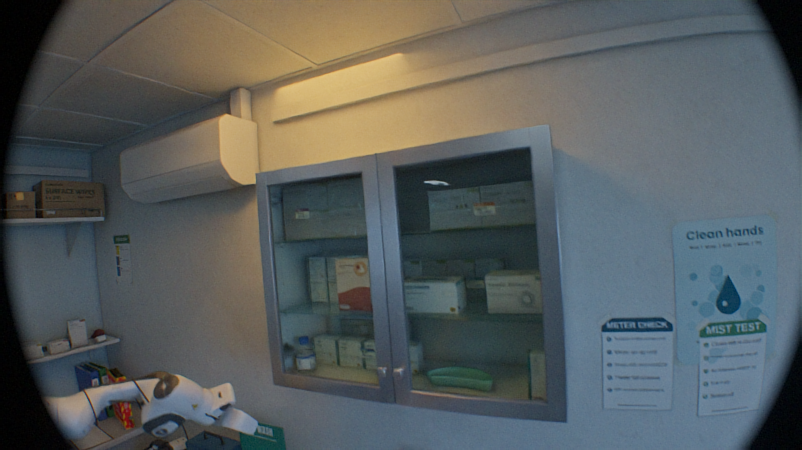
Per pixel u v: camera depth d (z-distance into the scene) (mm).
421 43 1246
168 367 1874
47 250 1895
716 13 885
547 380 805
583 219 1057
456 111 1203
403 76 1248
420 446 1281
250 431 932
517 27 1117
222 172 1400
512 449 1149
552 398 800
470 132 1186
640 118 987
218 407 893
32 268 1791
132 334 2018
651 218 983
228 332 1658
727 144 896
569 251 1075
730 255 899
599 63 1026
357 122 1354
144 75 1280
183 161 1457
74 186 1875
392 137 1298
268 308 1130
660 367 973
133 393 859
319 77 1419
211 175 1429
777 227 844
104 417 1834
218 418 900
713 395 911
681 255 952
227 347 1665
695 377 935
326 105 1377
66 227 2017
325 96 1378
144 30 988
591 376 1052
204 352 1737
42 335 1794
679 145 948
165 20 961
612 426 1026
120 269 2044
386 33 1206
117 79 1270
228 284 1647
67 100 1350
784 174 832
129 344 2040
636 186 998
